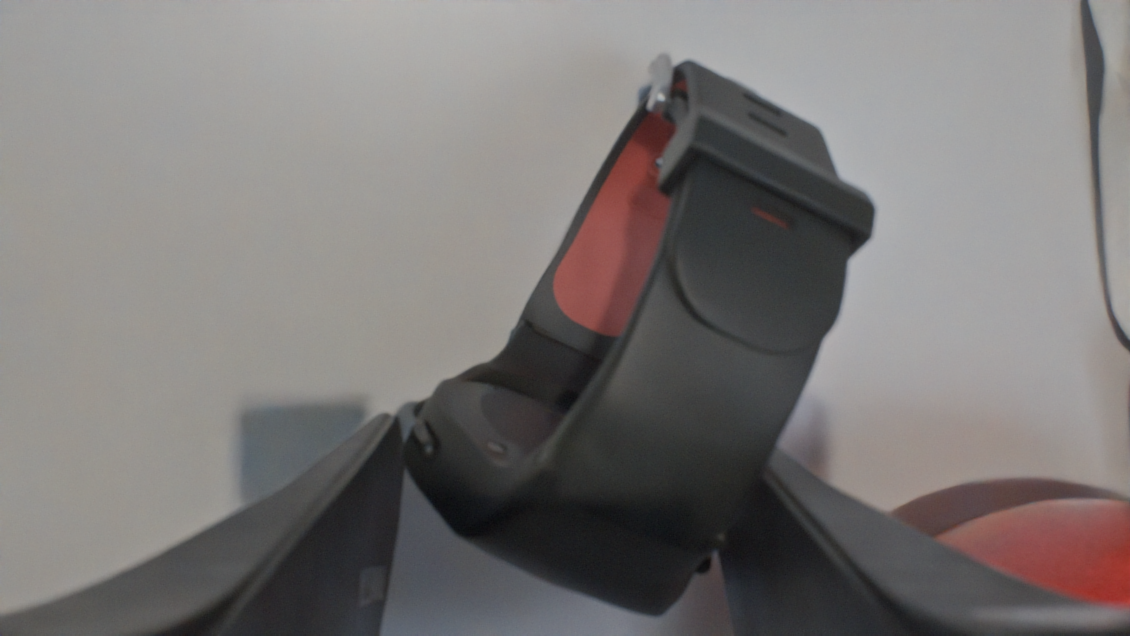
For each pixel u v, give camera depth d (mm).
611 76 173
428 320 179
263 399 179
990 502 199
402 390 181
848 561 90
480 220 176
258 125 169
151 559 90
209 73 166
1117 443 199
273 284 175
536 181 175
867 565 88
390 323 178
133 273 172
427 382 182
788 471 116
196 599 79
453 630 193
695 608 197
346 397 181
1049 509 160
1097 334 193
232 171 170
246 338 176
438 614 192
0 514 179
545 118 173
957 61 178
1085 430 197
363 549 125
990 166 183
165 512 182
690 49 173
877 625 80
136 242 171
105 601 78
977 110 181
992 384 193
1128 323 189
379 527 135
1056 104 182
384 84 169
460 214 175
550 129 174
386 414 146
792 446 192
